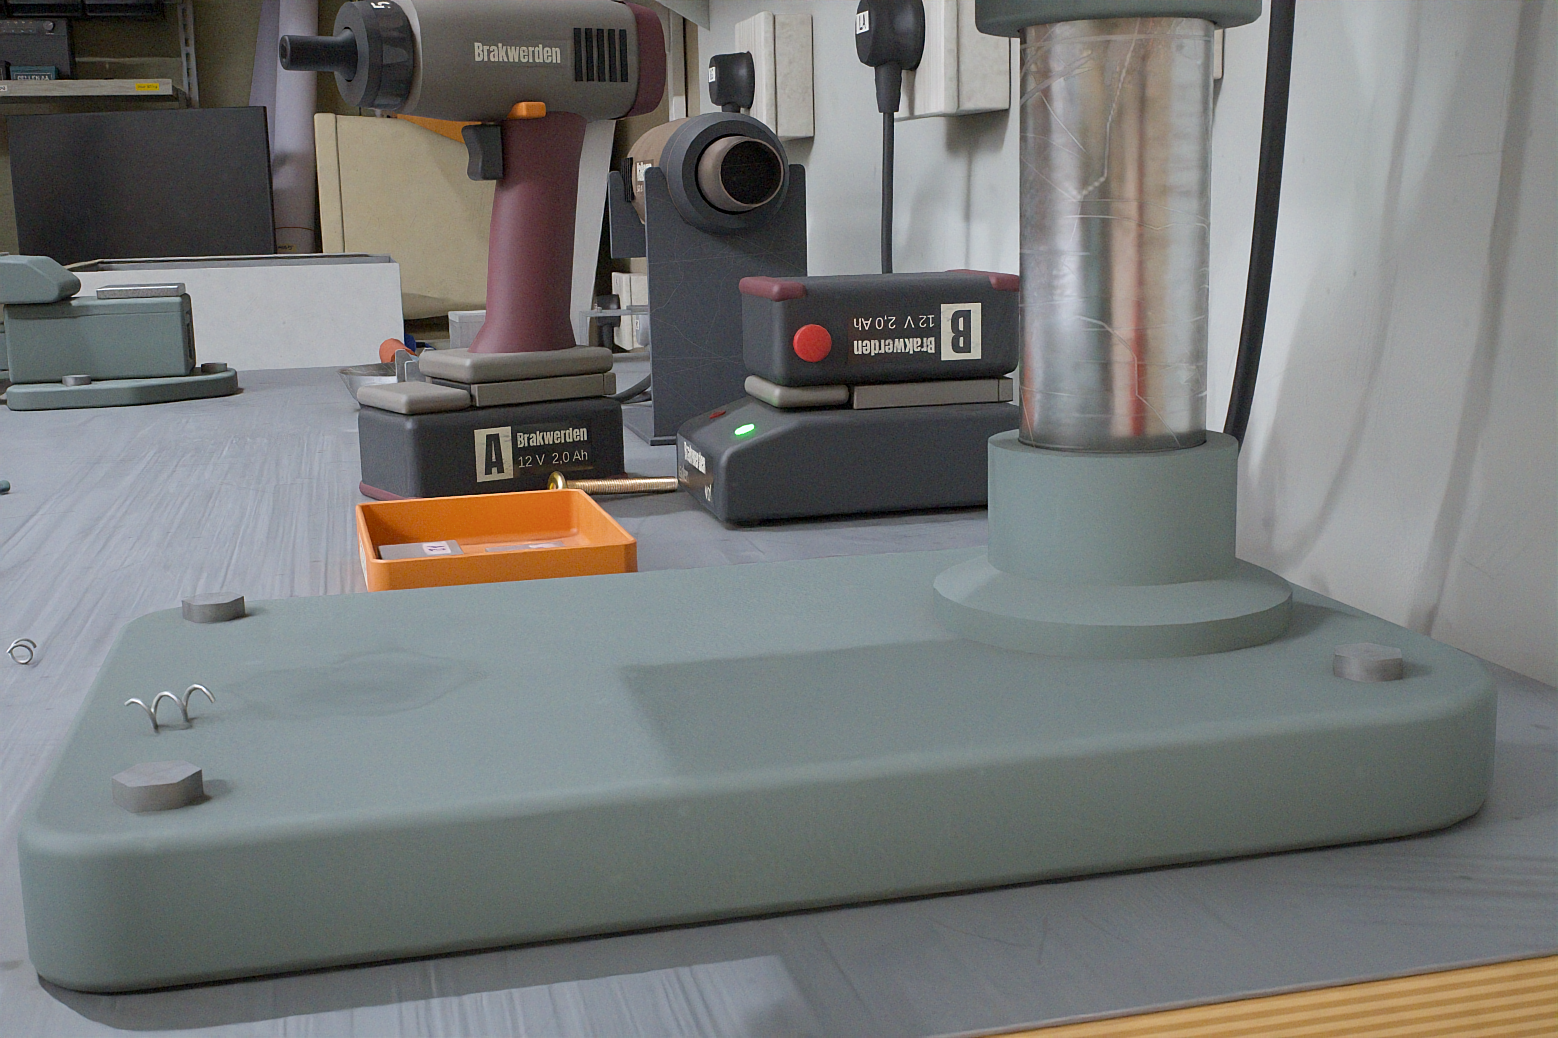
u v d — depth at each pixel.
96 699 0.391
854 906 0.342
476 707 0.378
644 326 1.703
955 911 0.339
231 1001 0.308
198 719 0.374
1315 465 0.590
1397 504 0.545
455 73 0.776
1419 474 0.533
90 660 0.543
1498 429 0.495
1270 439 0.618
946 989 0.306
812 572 0.504
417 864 0.318
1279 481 0.614
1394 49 0.531
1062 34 0.406
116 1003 0.308
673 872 0.330
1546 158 0.468
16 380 1.248
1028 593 0.420
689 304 0.979
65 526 0.774
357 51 0.765
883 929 0.331
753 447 0.724
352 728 0.365
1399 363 0.539
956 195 0.917
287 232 3.974
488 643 0.432
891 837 0.340
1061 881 0.352
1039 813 0.346
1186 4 0.389
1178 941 0.323
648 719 0.366
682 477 0.802
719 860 0.332
